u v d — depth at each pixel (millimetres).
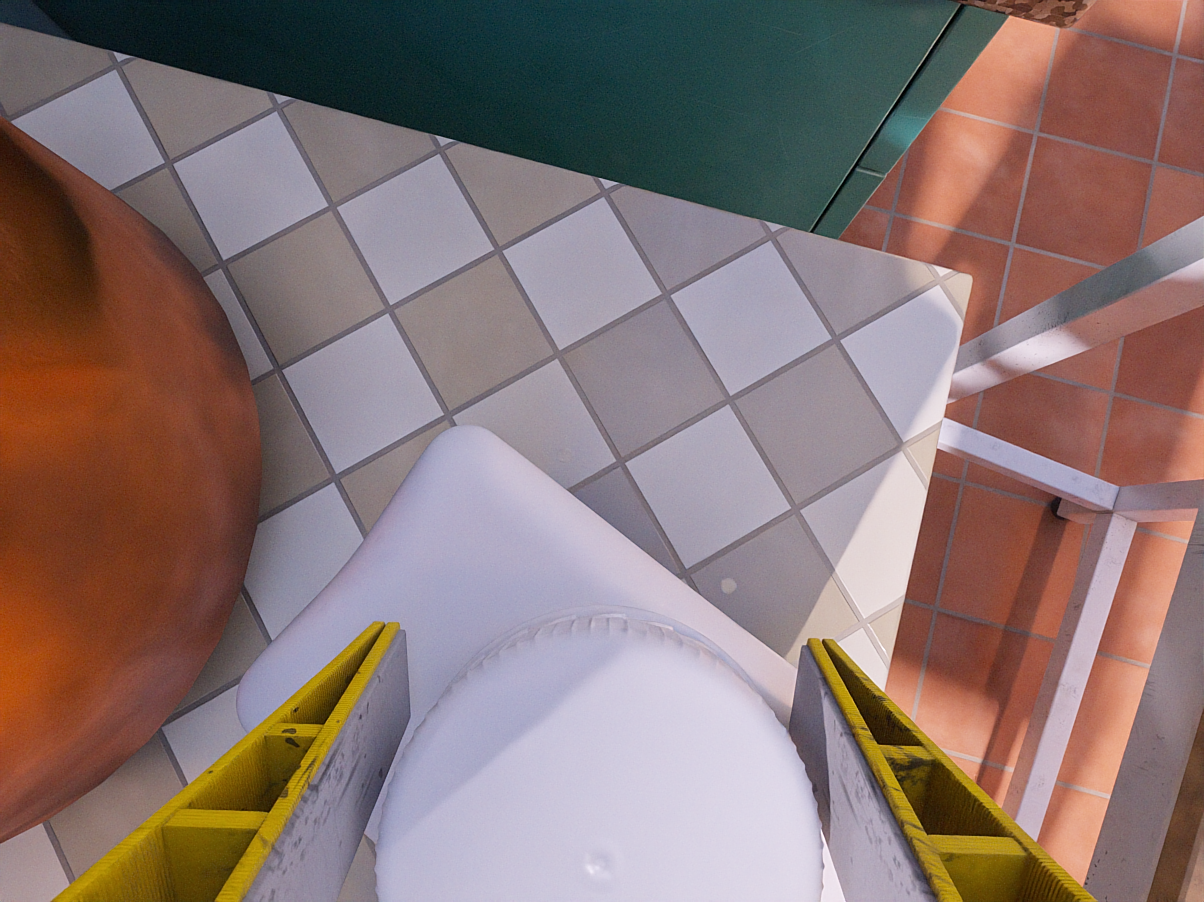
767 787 83
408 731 109
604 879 82
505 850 82
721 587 261
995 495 1049
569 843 82
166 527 185
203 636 217
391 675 97
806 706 100
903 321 273
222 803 73
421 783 83
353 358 270
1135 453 1058
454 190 278
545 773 83
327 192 278
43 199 166
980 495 1049
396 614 113
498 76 374
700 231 277
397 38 365
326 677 90
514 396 269
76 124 281
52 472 149
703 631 113
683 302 274
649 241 277
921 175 1109
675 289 274
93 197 198
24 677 150
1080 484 913
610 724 84
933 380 271
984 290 1087
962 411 1064
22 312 150
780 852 82
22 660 148
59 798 200
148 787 250
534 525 115
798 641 258
